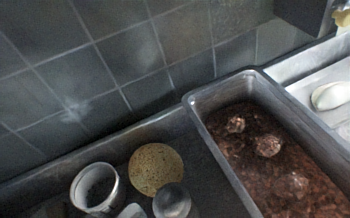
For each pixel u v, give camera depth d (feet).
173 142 1.926
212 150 1.245
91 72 1.356
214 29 1.477
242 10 1.466
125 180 1.796
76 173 1.758
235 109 1.684
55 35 1.161
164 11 1.284
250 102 1.692
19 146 1.505
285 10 1.433
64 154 1.691
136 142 1.784
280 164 1.319
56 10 1.095
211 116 1.685
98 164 1.683
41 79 1.280
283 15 1.467
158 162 1.507
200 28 1.435
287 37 1.764
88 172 1.700
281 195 1.150
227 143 1.504
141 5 1.219
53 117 1.458
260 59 1.809
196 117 1.417
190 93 1.564
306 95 1.942
